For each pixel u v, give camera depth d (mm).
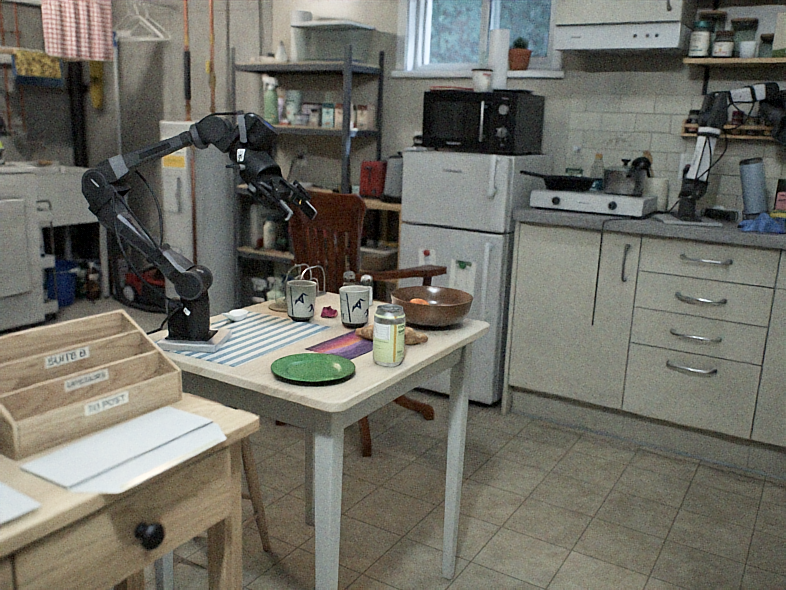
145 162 1523
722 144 3071
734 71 3006
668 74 3139
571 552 2187
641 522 2370
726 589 2038
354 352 1604
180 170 4060
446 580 2029
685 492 2579
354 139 4030
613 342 2880
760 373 2623
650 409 2850
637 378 2855
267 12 4181
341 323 1836
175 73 4639
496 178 3000
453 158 3085
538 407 3170
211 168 4075
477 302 3147
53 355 1045
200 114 4590
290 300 1811
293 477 2577
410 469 2671
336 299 2079
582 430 3076
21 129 4808
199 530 1025
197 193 4083
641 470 2734
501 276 3087
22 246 4044
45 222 4448
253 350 1590
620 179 2887
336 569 1477
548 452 2855
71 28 3948
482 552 2169
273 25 4179
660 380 2810
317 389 1381
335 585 1484
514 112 3034
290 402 1439
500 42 3234
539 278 2994
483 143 3130
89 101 5115
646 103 3199
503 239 3044
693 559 2175
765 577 2100
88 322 1135
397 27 3758
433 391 3457
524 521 2349
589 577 2068
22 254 4051
